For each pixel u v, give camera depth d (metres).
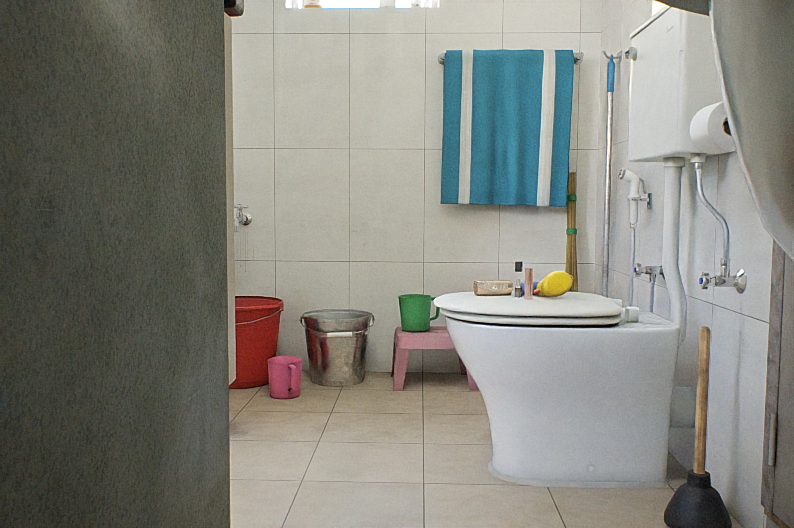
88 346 0.188
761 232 1.498
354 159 2.934
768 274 1.466
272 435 2.171
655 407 1.760
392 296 2.972
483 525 1.570
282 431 2.209
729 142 1.474
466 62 2.794
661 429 1.778
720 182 1.705
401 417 2.361
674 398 1.836
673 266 1.831
